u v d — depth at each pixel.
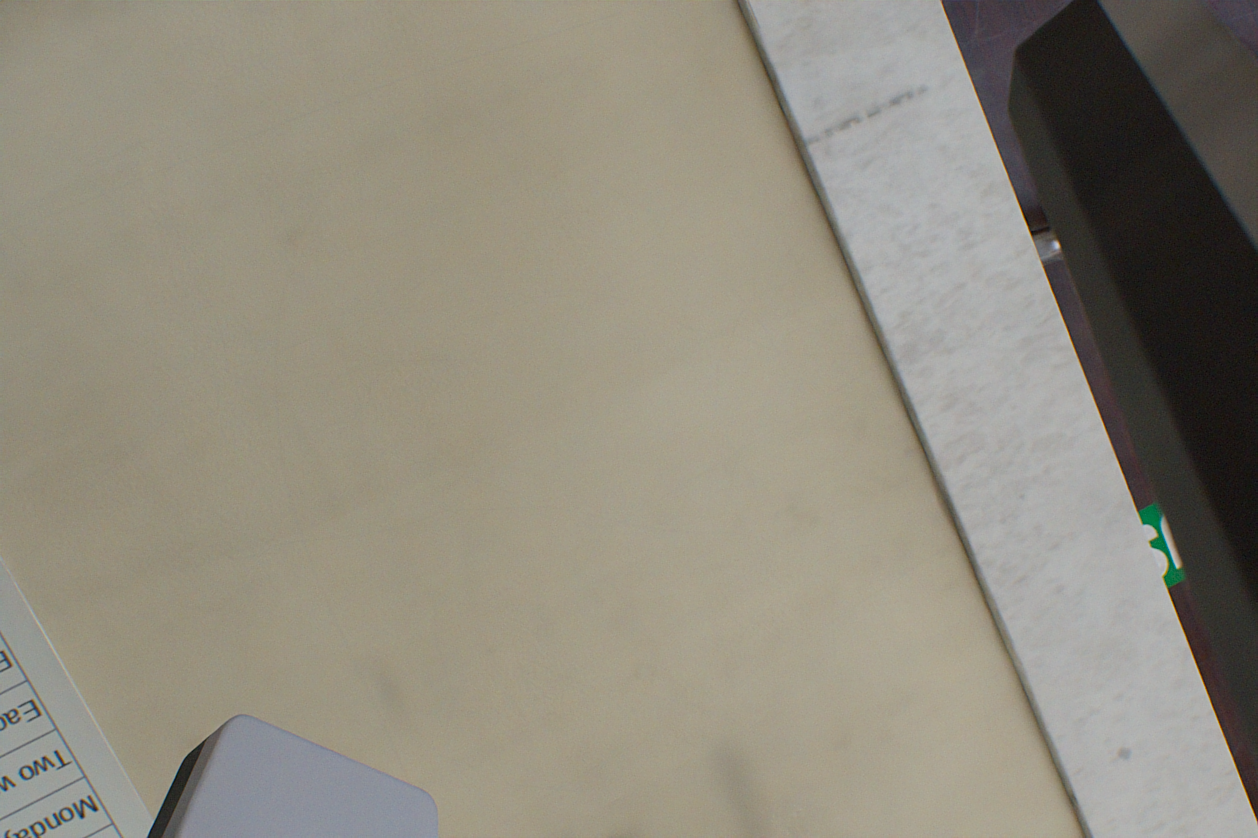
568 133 0.373
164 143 0.349
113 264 0.350
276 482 0.365
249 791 0.091
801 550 0.401
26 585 0.353
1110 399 0.596
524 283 0.374
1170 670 0.427
